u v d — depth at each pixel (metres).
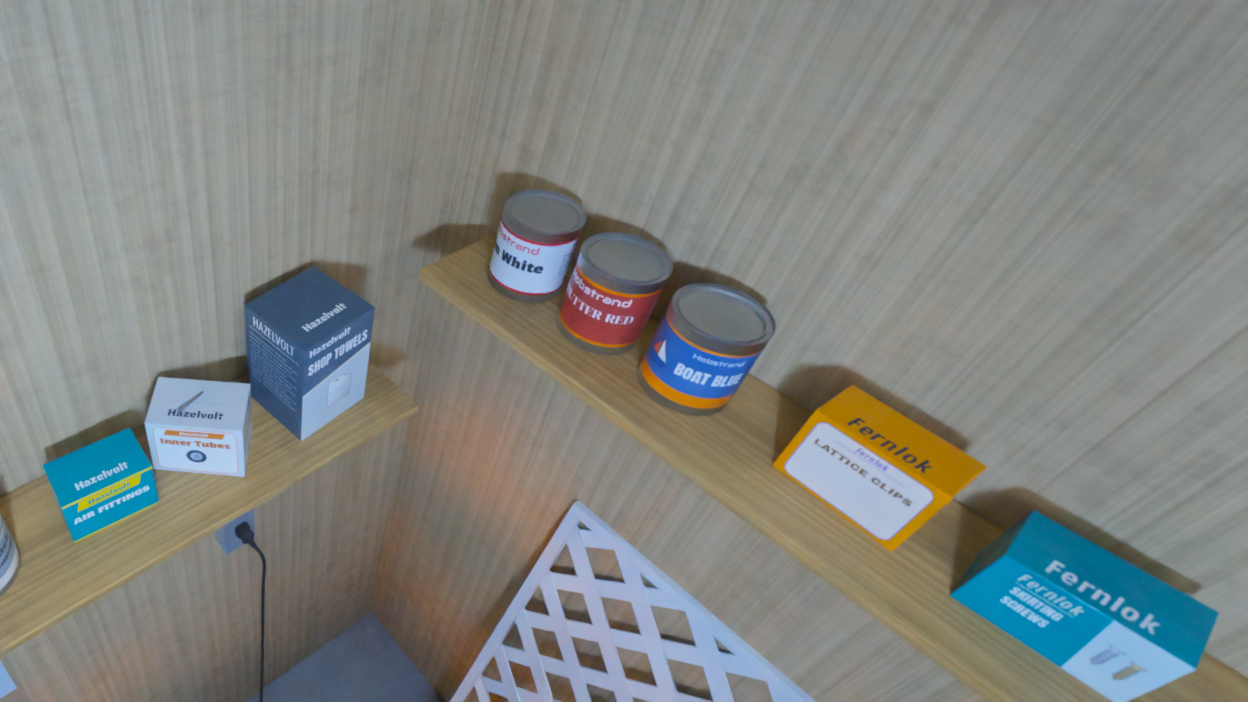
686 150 0.899
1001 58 0.635
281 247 1.104
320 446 1.120
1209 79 0.547
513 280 1.038
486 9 1.060
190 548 1.473
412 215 1.249
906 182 0.727
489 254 1.138
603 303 0.923
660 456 0.869
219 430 1.011
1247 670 0.660
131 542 1.005
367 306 1.054
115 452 1.007
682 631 1.235
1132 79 0.578
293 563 1.808
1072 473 0.709
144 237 0.942
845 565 0.747
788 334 0.885
